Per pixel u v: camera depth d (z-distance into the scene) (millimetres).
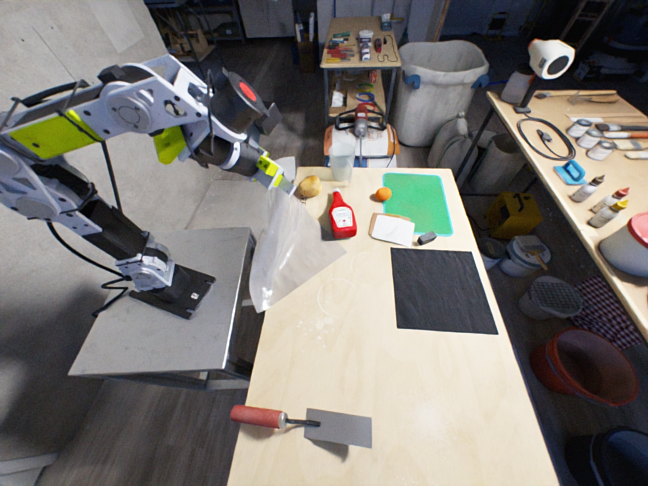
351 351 564
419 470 442
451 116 1840
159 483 1015
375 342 573
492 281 1469
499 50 3559
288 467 453
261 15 3868
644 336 548
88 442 1105
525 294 1326
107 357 583
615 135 931
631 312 574
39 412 983
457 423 479
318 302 637
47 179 349
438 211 796
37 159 306
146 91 279
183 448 1077
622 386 980
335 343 576
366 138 1609
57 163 370
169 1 2479
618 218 723
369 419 451
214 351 580
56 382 1038
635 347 1227
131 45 1322
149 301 652
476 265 677
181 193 1780
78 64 1068
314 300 640
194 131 326
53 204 358
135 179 1385
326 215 812
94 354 589
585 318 1289
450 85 1786
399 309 615
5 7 836
